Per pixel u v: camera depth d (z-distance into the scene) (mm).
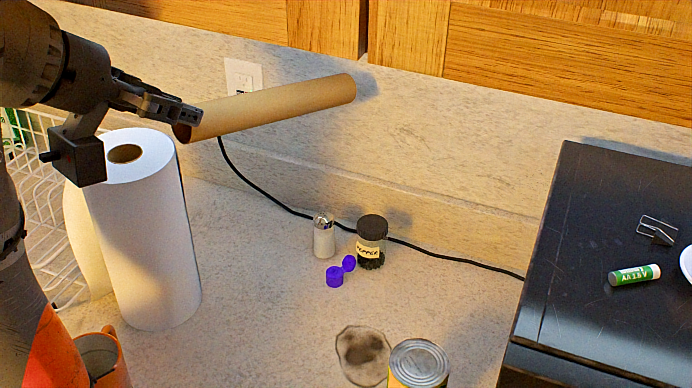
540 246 690
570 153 824
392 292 1025
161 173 813
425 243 1113
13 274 594
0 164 553
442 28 534
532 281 650
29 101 600
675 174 791
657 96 498
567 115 896
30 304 611
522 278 1043
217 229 1137
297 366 915
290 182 1155
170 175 833
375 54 573
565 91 524
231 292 1022
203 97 1144
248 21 605
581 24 489
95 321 975
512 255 1054
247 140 1164
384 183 1080
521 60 524
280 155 1140
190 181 1242
